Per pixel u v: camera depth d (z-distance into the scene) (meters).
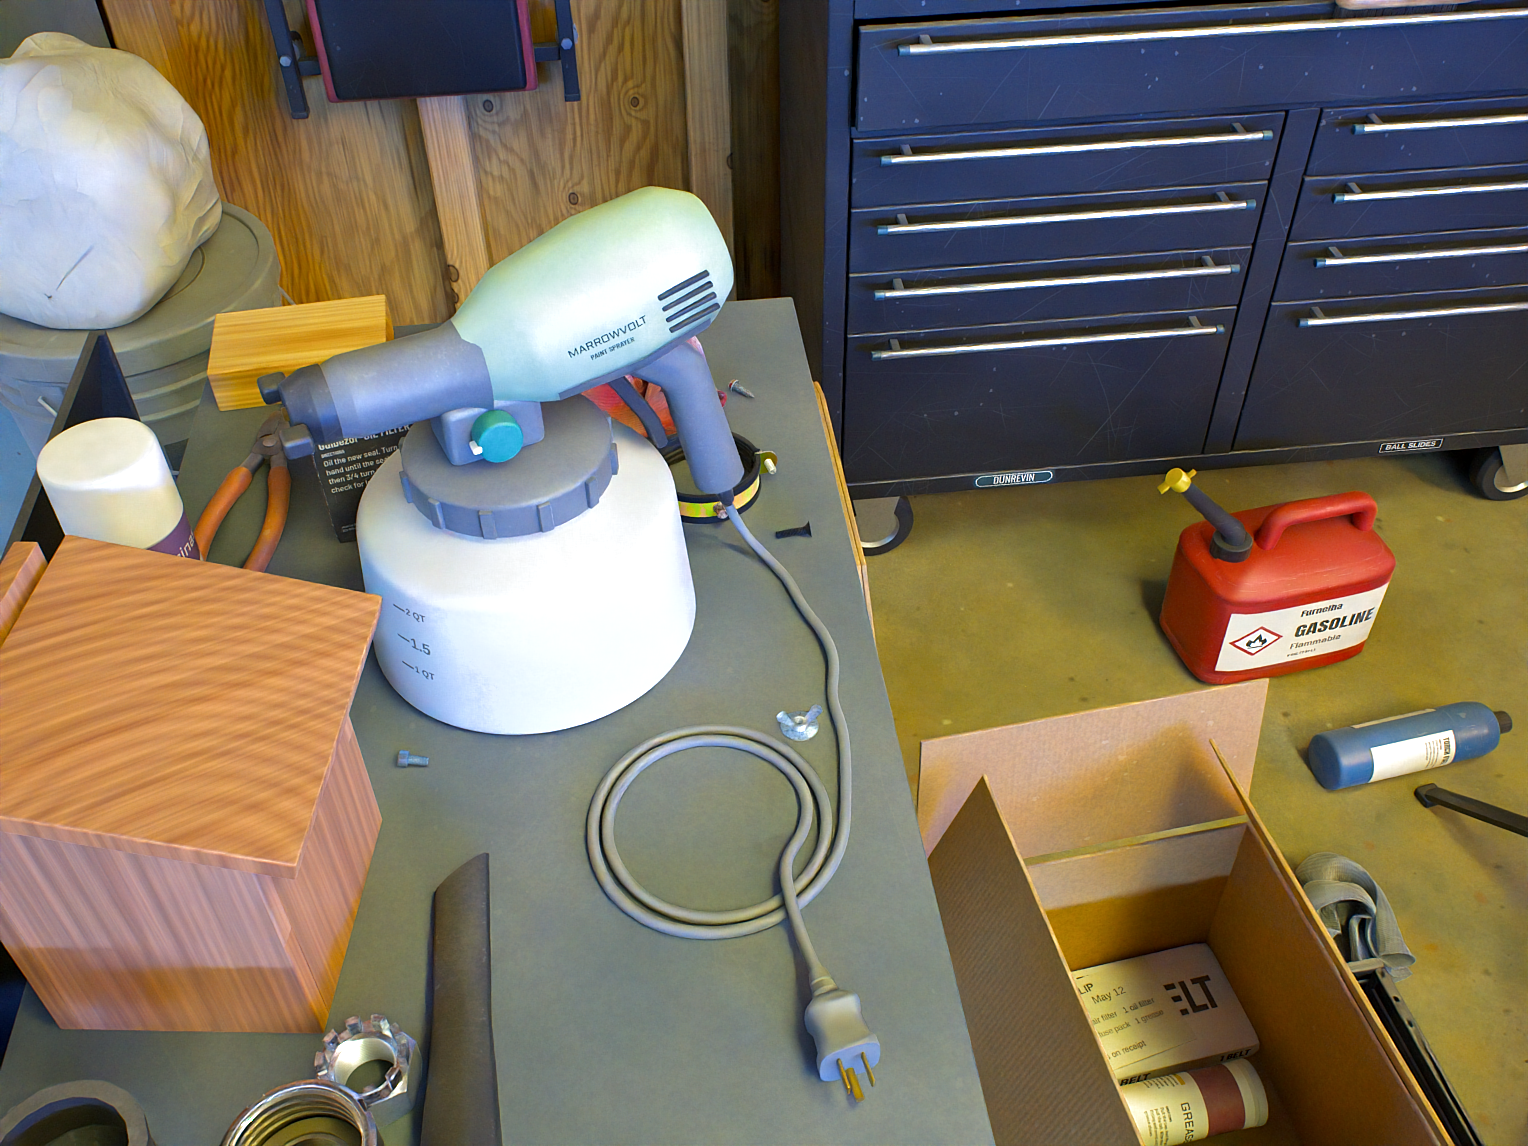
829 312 1.835
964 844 1.098
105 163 1.232
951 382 1.933
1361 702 1.965
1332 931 1.640
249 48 2.133
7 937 0.689
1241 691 1.137
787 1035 0.741
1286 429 2.058
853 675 0.927
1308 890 1.666
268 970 0.704
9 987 0.895
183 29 2.104
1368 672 2.006
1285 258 1.858
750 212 2.412
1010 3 1.586
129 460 0.782
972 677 2.010
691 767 0.872
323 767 0.656
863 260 1.788
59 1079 0.728
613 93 2.244
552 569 0.837
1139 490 2.306
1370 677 1.999
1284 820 1.820
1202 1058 1.256
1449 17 1.596
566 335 0.795
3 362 1.324
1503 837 1.796
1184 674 2.008
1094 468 2.067
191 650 0.685
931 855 1.143
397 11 1.975
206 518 1.031
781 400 1.150
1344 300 1.914
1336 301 1.914
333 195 2.307
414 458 0.851
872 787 0.859
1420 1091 0.904
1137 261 1.835
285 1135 0.651
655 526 0.872
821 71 1.656
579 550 0.846
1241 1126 1.203
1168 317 1.900
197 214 1.372
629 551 0.854
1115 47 1.612
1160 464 2.076
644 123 2.284
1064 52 1.609
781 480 1.075
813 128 1.767
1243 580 1.867
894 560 2.191
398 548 0.853
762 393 1.157
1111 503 2.283
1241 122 1.718
